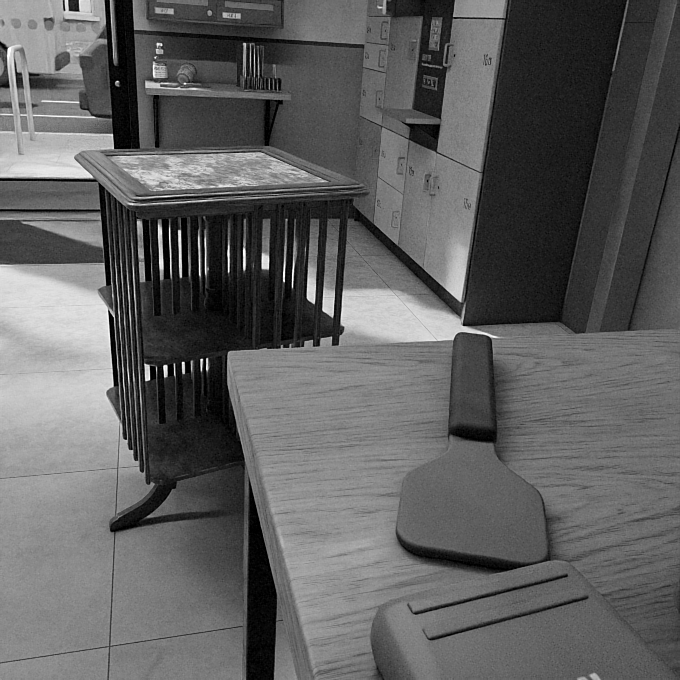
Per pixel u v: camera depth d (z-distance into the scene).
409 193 3.424
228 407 1.665
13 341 2.536
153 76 3.853
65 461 1.888
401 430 0.421
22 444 1.947
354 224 4.350
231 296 1.465
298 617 0.285
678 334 0.593
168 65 3.850
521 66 2.552
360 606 0.291
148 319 1.479
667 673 0.234
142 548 1.601
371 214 4.015
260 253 1.315
